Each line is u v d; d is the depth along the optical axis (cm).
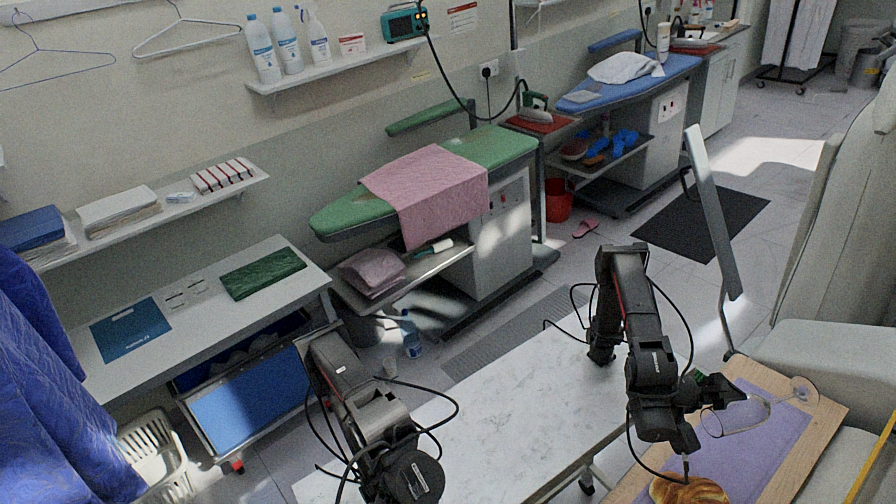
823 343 121.1
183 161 211.5
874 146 124.4
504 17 295.2
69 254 172.6
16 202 180.8
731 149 425.6
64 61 175.4
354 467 113.7
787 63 502.2
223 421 212.6
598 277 103.8
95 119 187.0
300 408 235.0
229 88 212.8
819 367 115.1
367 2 238.2
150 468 227.9
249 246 244.2
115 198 190.6
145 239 213.0
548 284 309.6
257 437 224.9
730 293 191.5
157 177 207.4
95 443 108.9
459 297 297.5
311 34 214.9
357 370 75.5
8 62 166.4
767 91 519.5
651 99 335.5
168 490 206.1
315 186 255.5
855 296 146.1
